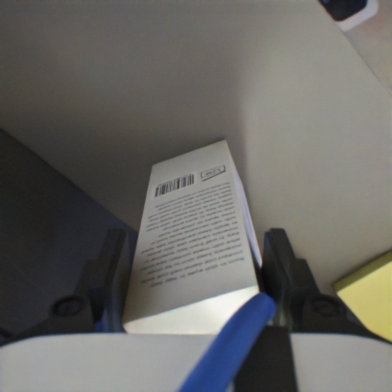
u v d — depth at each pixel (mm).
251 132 258
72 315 121
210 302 140
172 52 235
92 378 82
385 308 317
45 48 233
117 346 89
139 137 259
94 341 91
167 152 264
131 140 260
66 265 213
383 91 247
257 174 272
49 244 214
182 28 229
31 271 193
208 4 223
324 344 91
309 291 139
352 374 83
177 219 193
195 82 243
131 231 284
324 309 125
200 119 254
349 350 89
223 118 254
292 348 88
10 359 87
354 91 247
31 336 119
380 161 269
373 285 306
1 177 221
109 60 237
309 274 147
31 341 91
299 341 91
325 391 80
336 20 643
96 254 238
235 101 249
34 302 182
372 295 310
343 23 648
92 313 128
